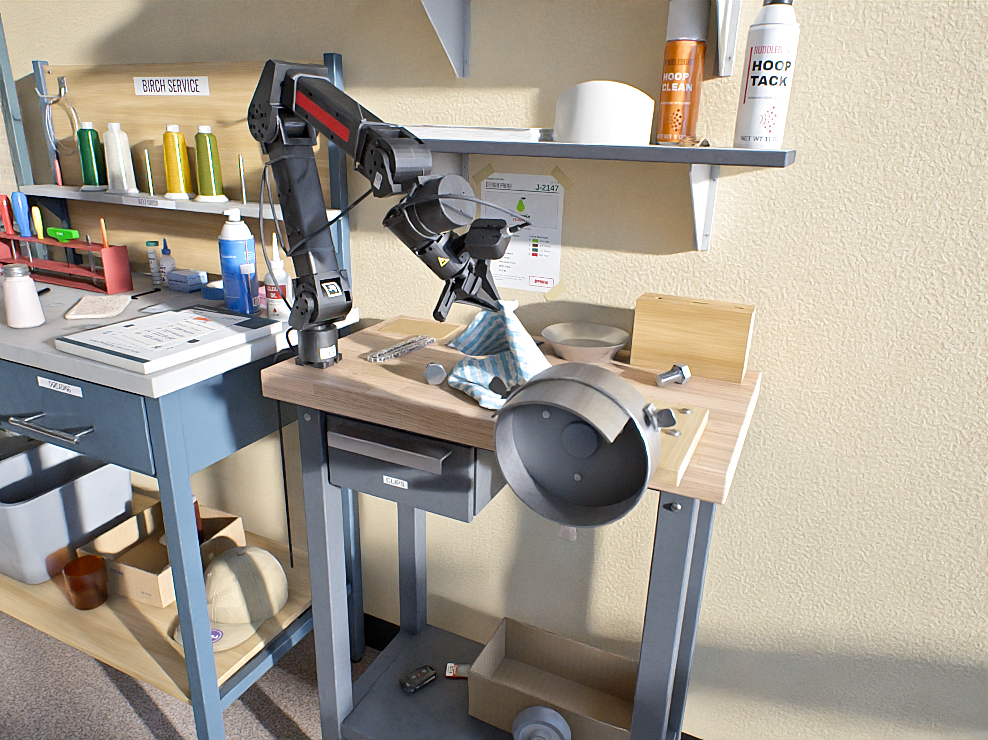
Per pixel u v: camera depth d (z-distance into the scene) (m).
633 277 1.167
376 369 1.053
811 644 1.220
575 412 0.598
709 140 1.053
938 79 0.909
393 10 1.215
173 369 1.028
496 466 1.063
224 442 1.157
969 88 0.898
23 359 1.119
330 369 1.047
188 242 1.549
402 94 1.255
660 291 1.154
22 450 1.869
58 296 1.431
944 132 0.923
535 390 0.644
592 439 0.706
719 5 0.900
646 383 1.026
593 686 1.355
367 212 1.363
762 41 0.897
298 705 1.556
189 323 1.193
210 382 1.108
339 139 0.880
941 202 0.947
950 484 1.046
